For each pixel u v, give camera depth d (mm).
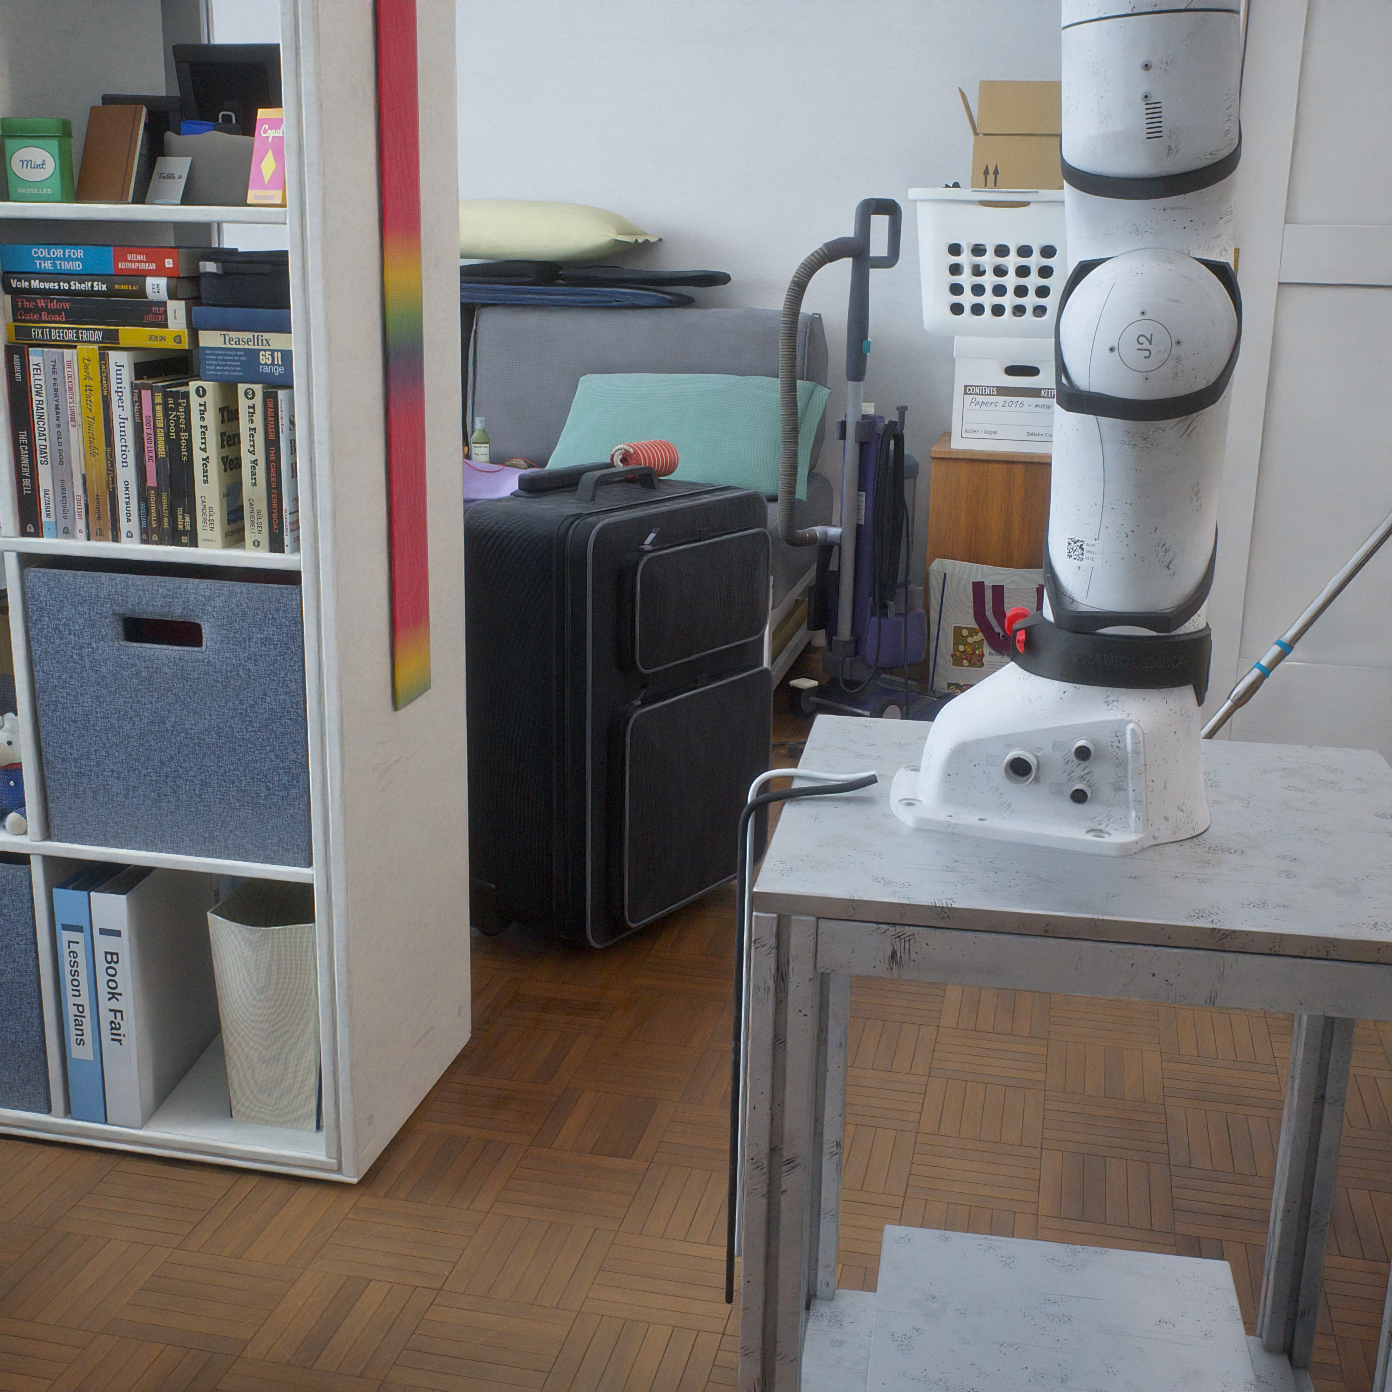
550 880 2583
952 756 1186
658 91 4446
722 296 4542
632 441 4049
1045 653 1170
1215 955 1035
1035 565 4097
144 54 2049
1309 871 1119
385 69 1802
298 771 1872
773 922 1074
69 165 1783
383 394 1883
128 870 2044
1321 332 3384
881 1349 1328
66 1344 1709
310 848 1902
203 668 1863
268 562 1811
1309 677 3545
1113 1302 1393
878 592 3711
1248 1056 2363
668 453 2812
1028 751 1165
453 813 2207
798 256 4474
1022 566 4104
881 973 1073
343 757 1853
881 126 4348
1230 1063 2342
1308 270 3351
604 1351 1716
